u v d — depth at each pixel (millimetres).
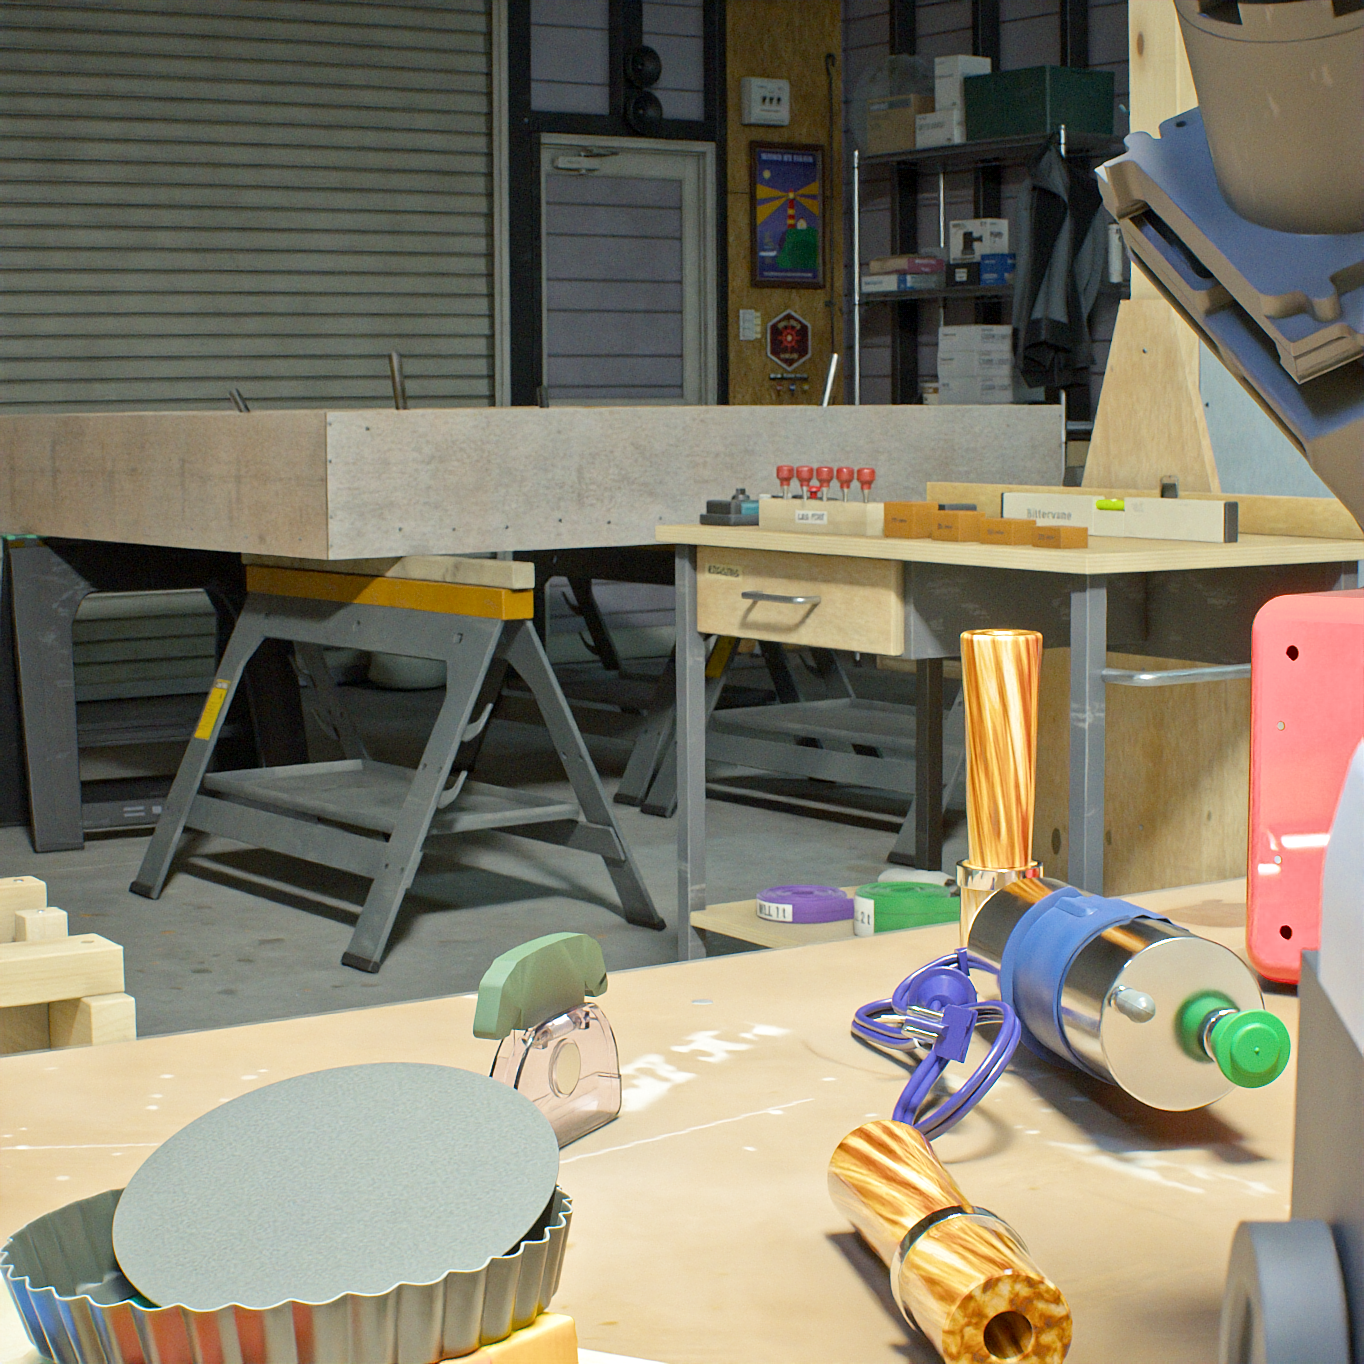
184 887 5630
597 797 5065
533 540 5335
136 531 5729
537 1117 584
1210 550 3093
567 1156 759
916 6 10468
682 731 3742
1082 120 9205
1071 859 3069
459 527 5227
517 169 9960
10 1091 827
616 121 10181
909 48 10466
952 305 10411
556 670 10148
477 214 9856
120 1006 2088
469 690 4872
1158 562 3048
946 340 9633
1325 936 238
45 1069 856
